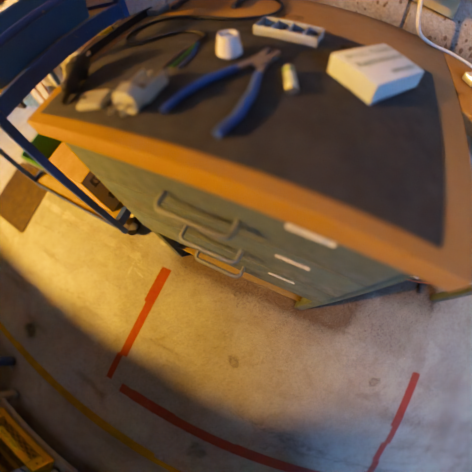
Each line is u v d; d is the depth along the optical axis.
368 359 0.884
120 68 0.305
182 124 0.242
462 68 0.289
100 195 0.867
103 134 0.253
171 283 1.074
